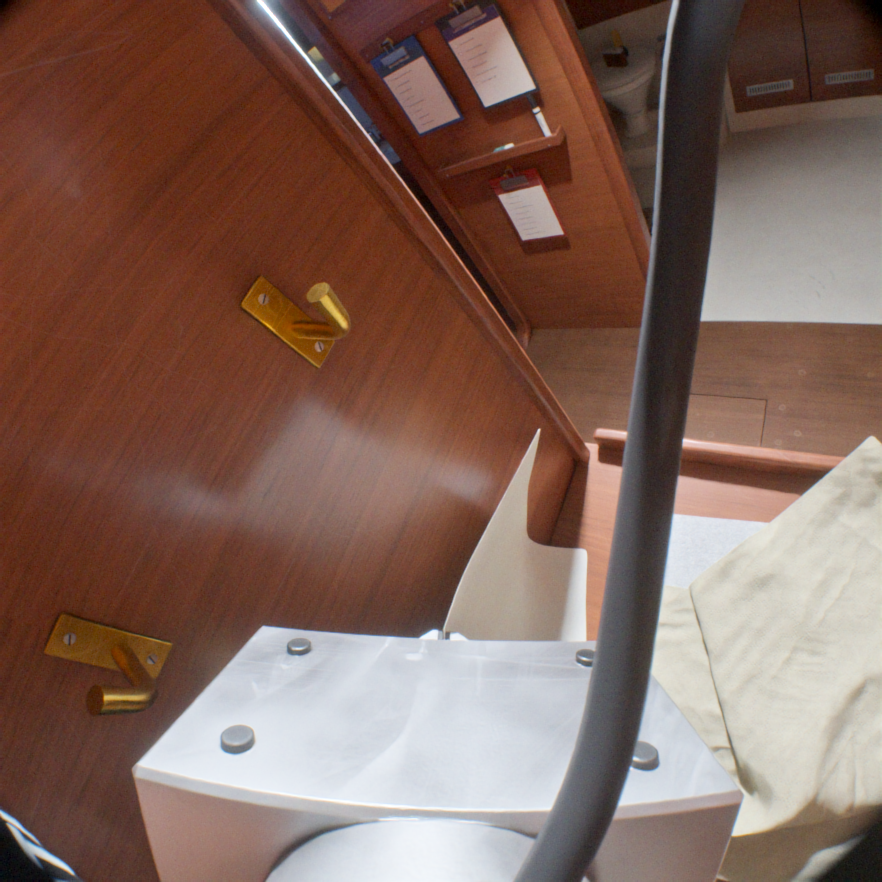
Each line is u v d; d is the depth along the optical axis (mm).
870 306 1126
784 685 261
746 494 354
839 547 288
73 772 142
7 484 129
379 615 271
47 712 137
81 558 149
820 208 1376
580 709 83
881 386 1021
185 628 181
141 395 162
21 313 128
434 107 1102
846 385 1083
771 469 345
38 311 132
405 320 264
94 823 146
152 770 59
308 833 57
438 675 96
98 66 130
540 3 776
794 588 290
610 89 1777
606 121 978
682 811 55
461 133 1174
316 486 229
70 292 139
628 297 1483
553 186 1214
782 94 1549
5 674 126
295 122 196
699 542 354
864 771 200
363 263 237
